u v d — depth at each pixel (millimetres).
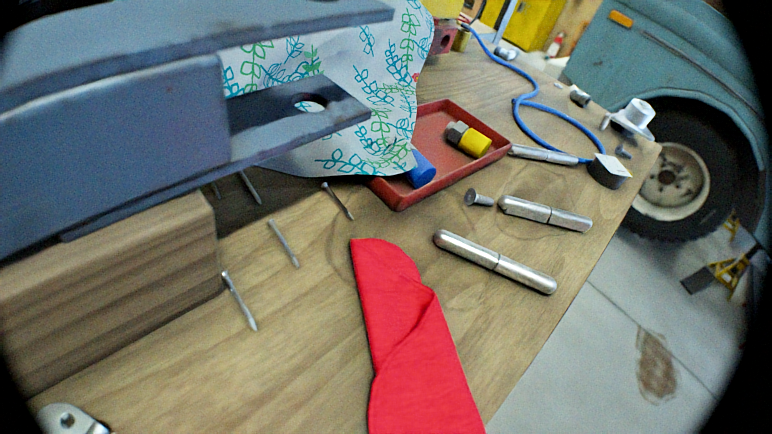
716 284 1884
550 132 570
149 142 146
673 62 1384
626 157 576
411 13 495
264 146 205
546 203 418
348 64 448
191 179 178
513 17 4276
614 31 1519
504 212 381
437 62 673
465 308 282
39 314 138
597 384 1243
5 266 129
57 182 125
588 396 1200
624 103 1595
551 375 1235
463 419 207
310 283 265
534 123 579
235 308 237
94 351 180
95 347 178
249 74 350
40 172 118
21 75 99
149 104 136
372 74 481
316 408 205
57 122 113
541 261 343
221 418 188
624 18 1462
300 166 354
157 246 170
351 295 266
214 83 151
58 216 133
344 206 327
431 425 206
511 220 378
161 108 141
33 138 109
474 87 626
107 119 126
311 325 242
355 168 338
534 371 1233
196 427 181
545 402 1153
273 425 192
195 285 212
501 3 4316
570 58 1730
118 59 118
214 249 204
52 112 109
